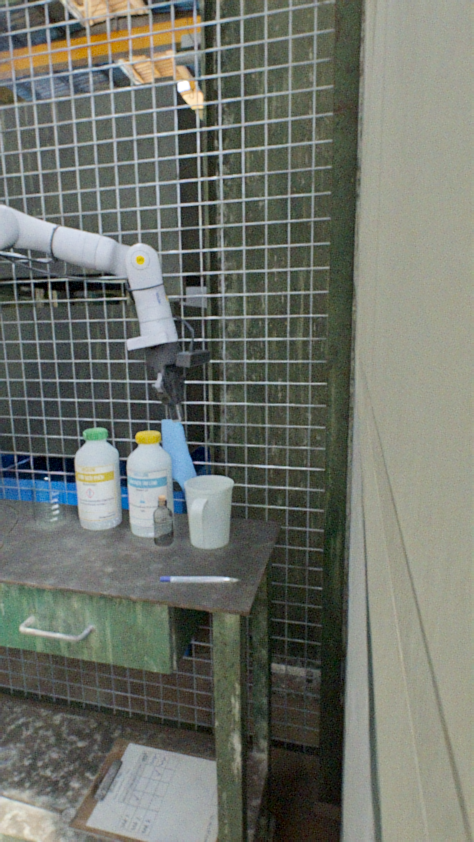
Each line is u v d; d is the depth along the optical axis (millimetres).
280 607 1731
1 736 1251
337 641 1168
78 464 1039
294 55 1395
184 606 773
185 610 886
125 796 1081
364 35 1261
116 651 850
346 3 920
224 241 1542
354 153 964
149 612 818
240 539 1001
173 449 1073
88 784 1115
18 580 851
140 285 981
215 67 1454
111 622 841
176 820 1026
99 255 976
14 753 1191
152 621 819
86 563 909
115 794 1086
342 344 1037
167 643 820
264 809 1216
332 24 1357
